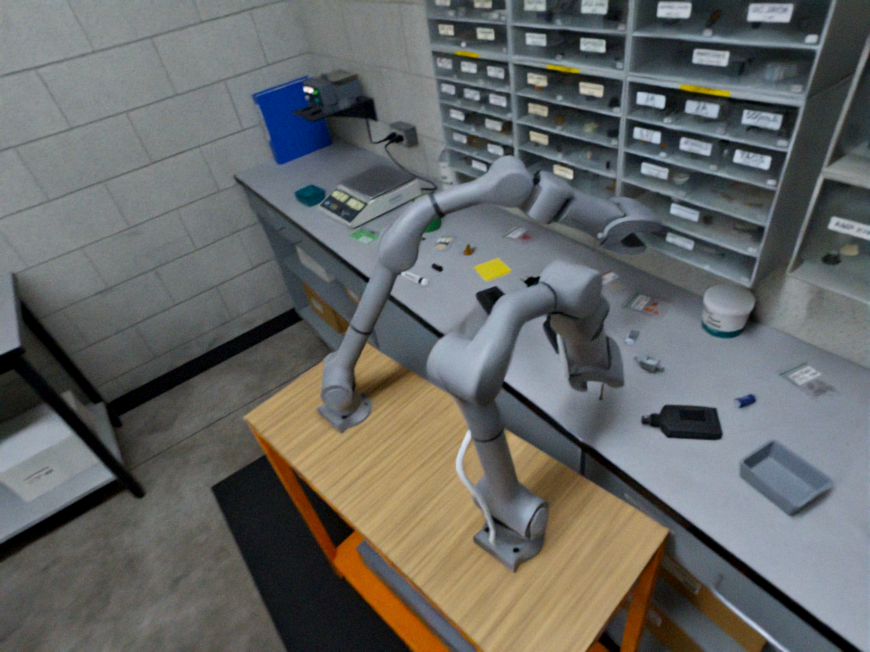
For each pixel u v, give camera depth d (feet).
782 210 2.920
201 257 8.101
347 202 6.002
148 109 6.822
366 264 5.247
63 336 7.488
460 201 2.917
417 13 5.246
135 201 7.225
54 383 7.711
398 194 5.964
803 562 2.534
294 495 4.751
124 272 7.562
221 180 7.748
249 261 8.582
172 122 7.044
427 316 4.461
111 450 7.119
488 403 1.994
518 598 2.778
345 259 5.392
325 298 7.627
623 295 4.252
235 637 5.559
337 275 6.000
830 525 2.643
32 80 6.061
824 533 2.619
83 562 6.554
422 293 4.723
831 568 2.495
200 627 5.700
